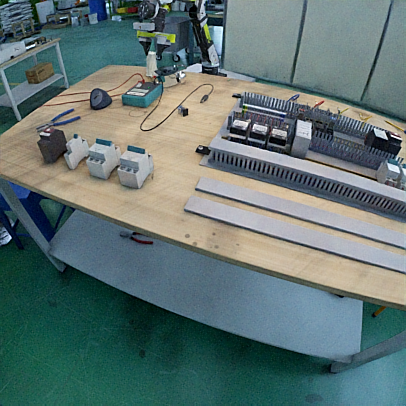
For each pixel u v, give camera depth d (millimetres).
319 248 504
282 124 763
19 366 942
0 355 959
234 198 597
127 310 1201
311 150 745
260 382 972
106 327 1133
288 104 956
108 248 1194
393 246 509
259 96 993
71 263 1127
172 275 1110
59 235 1233
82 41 5111
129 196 607
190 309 1005
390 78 2516
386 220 564
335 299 1020
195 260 1165
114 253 1177
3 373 900
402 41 2158
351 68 2661
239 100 959
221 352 1073
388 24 2110
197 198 594
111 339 1095
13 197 893
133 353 1056
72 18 7007
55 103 973
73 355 1022
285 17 2557
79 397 891
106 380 960
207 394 941
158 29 882
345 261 489
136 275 1104
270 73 3129
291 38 2709
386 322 1117
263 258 498
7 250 1392
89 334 1102
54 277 1297
